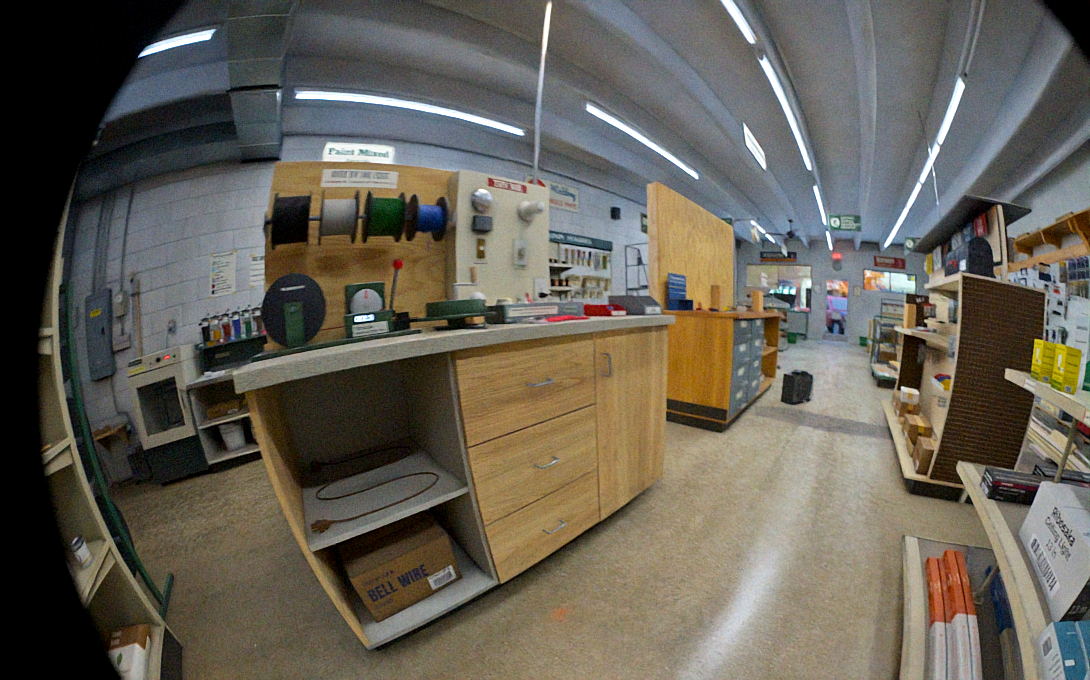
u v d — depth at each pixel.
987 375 0.978
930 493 1.208
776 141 3.246
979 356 0.951
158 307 0.805
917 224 4.812
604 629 0.833
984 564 0.531
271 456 0.414
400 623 0.653
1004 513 0.391
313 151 1.758
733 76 2.069
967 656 0.258
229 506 0.953
